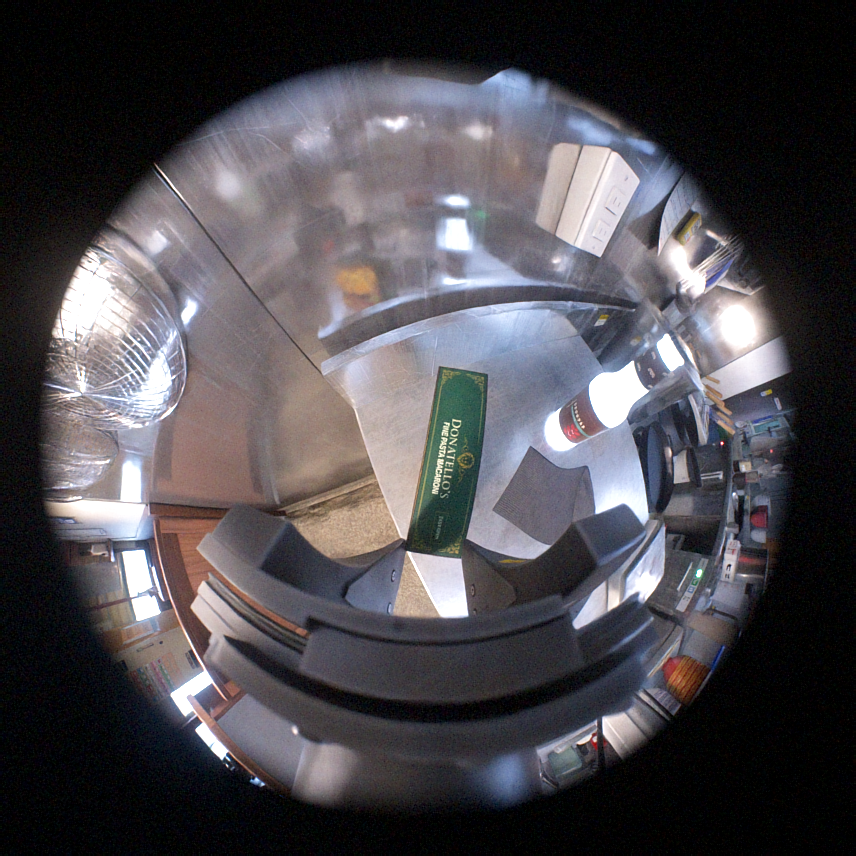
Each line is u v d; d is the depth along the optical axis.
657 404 0.194
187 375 0.090
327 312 0.159
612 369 0.317
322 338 0.188
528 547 0.218
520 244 0.118
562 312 0.205
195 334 0.068
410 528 0.121
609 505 0.209
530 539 0.221
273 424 0.281
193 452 0.183
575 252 0.110
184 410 0.115
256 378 0.179
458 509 0.122
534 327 0.236
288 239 0.062
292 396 0.250
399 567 0.103
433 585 0.219
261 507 0.772
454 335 0.214
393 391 0.285
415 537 0.120
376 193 0.052
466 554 0.101
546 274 0.166
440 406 0.139
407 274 0.150
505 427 0.263
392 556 0.088
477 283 0.182
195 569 0.219
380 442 0.273
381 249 0.112
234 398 0.178
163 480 0.145
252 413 0.226
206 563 0.290
